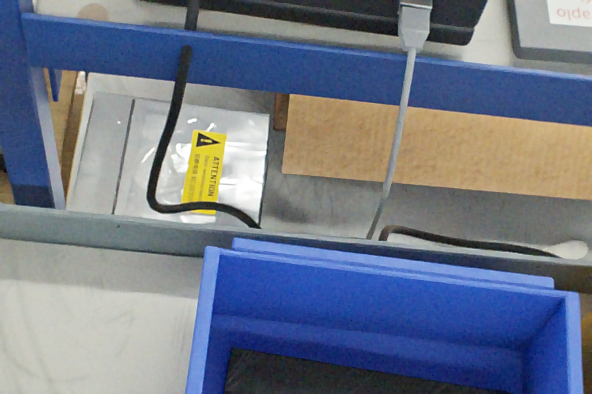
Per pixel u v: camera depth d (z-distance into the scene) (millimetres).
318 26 632
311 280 479
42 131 697
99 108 1035
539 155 1075
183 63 595
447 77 604
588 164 1081
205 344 441
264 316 521
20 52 614
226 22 625
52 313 518
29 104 662
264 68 606
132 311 524
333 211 1165
